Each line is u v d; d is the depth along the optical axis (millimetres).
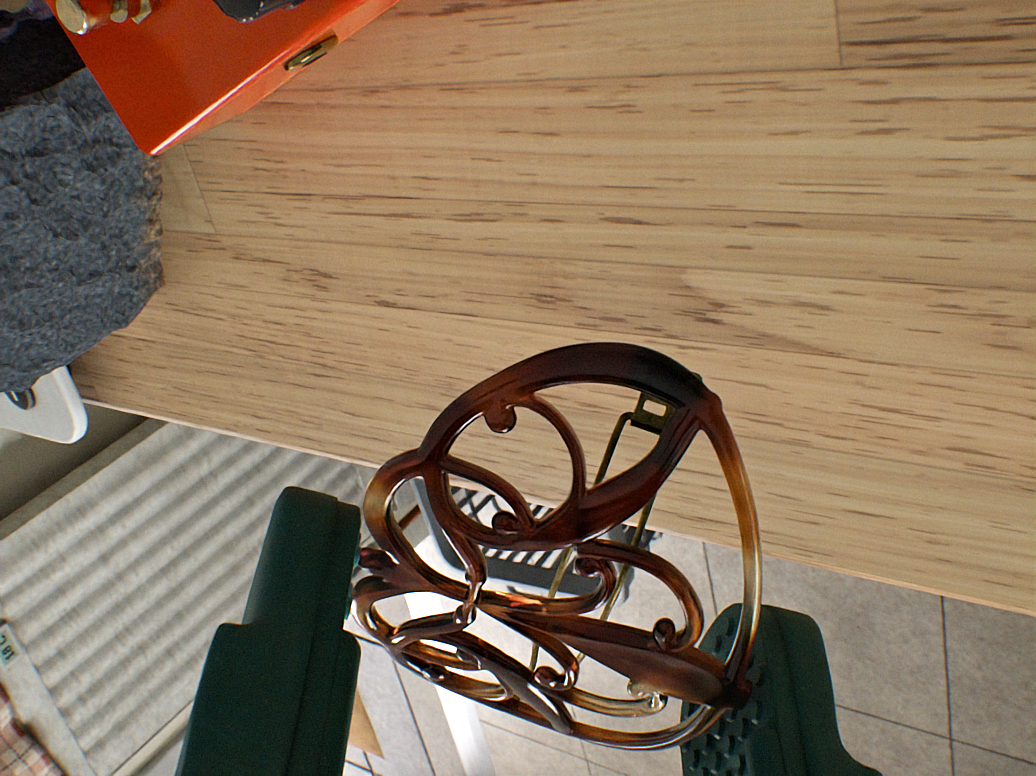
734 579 1644
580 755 2113
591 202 259
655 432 143
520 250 278
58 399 422
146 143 285
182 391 405
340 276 322
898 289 226
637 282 263
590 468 304
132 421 1455
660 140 240
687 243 249
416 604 2159
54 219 315
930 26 197
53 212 313
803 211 229
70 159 308
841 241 228
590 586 1544
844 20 205
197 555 1468
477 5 249
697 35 223
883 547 261
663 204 248
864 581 1507
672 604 1749
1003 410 227
